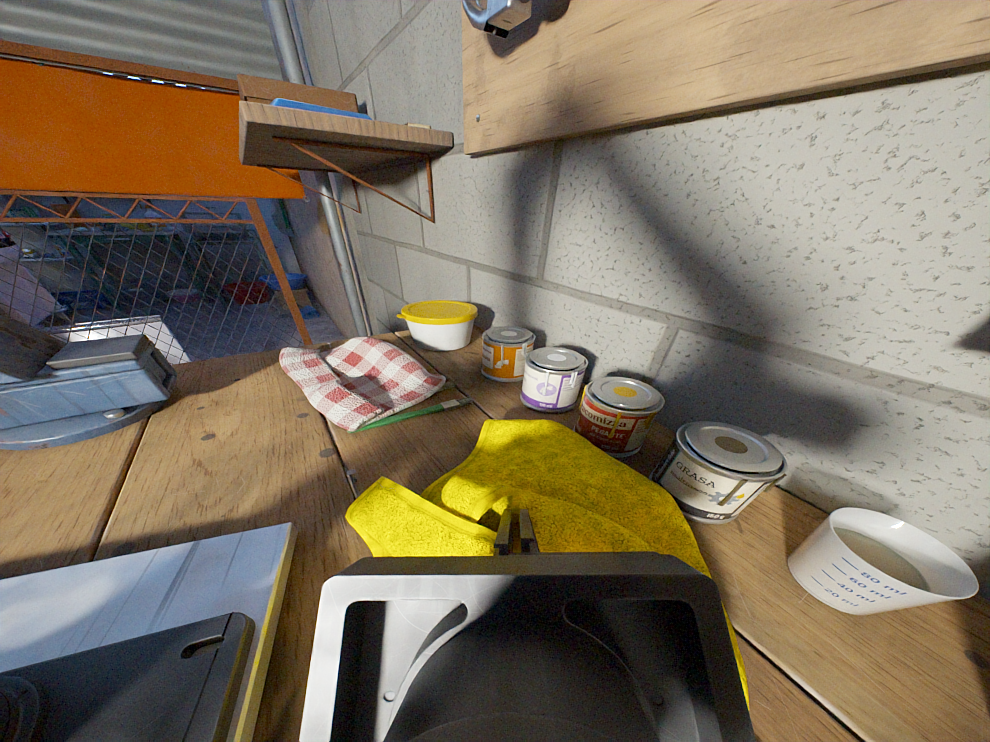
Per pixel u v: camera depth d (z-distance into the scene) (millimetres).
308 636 171
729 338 272
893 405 207
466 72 392
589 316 391
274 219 2811
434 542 172
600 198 325
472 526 172
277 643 168
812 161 199
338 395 336
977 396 179
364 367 414
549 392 345
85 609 167
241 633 153
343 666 82
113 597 172
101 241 2585
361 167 823
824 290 215
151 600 172
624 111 261
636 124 266
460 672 64
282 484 261
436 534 174
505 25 293
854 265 200
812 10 169
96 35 728
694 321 291
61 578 180
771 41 184
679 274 287
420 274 786
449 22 411
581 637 79
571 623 81
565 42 281
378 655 91
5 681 132
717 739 73
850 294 206
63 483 256
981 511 193
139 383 315
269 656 161
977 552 200
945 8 140
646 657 88
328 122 407
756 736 143
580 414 309
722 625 79
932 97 159
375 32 567
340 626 83
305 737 75
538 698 55
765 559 217
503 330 423
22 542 212
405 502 195
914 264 181
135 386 315
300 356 422
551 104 313
